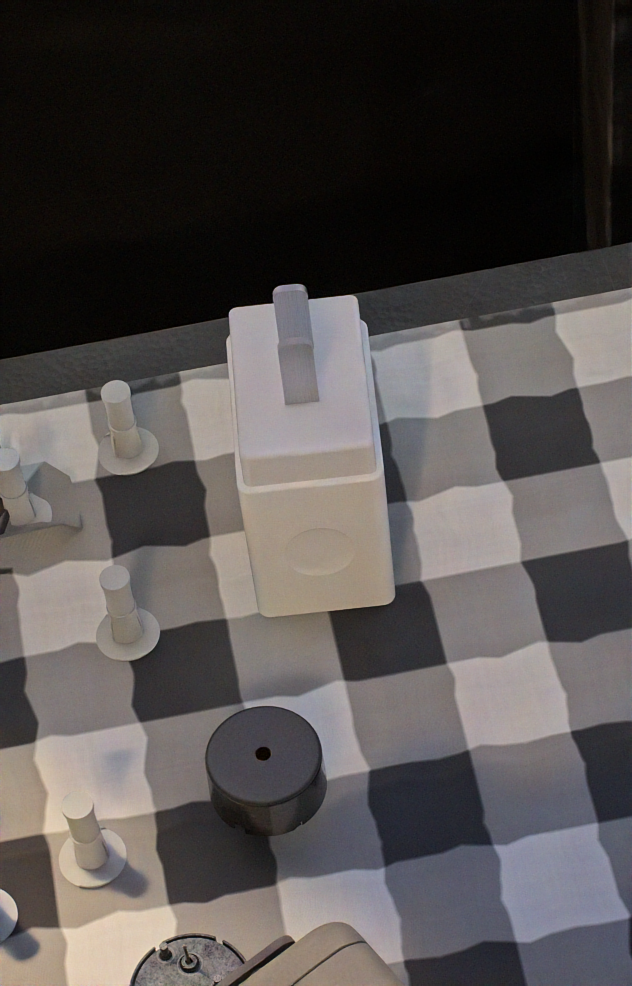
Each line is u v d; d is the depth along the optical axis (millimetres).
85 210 952
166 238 971
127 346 572
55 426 559
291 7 893
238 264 989
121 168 938
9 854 499
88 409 562
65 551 540
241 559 536
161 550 538
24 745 513
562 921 483
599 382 555
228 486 547
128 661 523
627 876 487
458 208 986
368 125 943
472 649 519
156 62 901
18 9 872
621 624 519
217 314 1009
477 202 985
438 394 557
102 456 553
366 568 515
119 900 492
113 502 547
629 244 578
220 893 491
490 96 942
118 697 518
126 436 545
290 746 487
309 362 483
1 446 557
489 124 954
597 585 525
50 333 1001
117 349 572
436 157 962
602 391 554
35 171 932
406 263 1005
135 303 996
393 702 513
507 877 489
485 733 507
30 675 523
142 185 947
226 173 950
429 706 512
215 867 494
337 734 509
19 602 533
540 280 574
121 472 550
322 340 501
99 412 561
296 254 990
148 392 563
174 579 534
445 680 515
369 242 992
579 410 551
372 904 487
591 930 481
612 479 540
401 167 963
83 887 494
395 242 994
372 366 563
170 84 911
